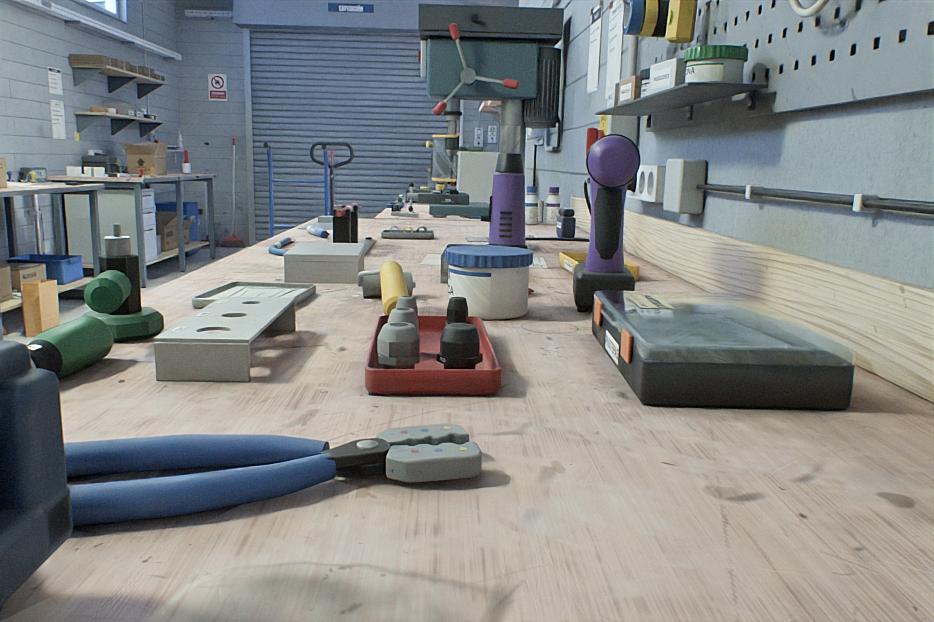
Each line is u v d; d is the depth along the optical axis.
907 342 0.599
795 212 0.840
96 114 6.449
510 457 0.445
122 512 0.348
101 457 0.398
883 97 0.660
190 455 0.409
